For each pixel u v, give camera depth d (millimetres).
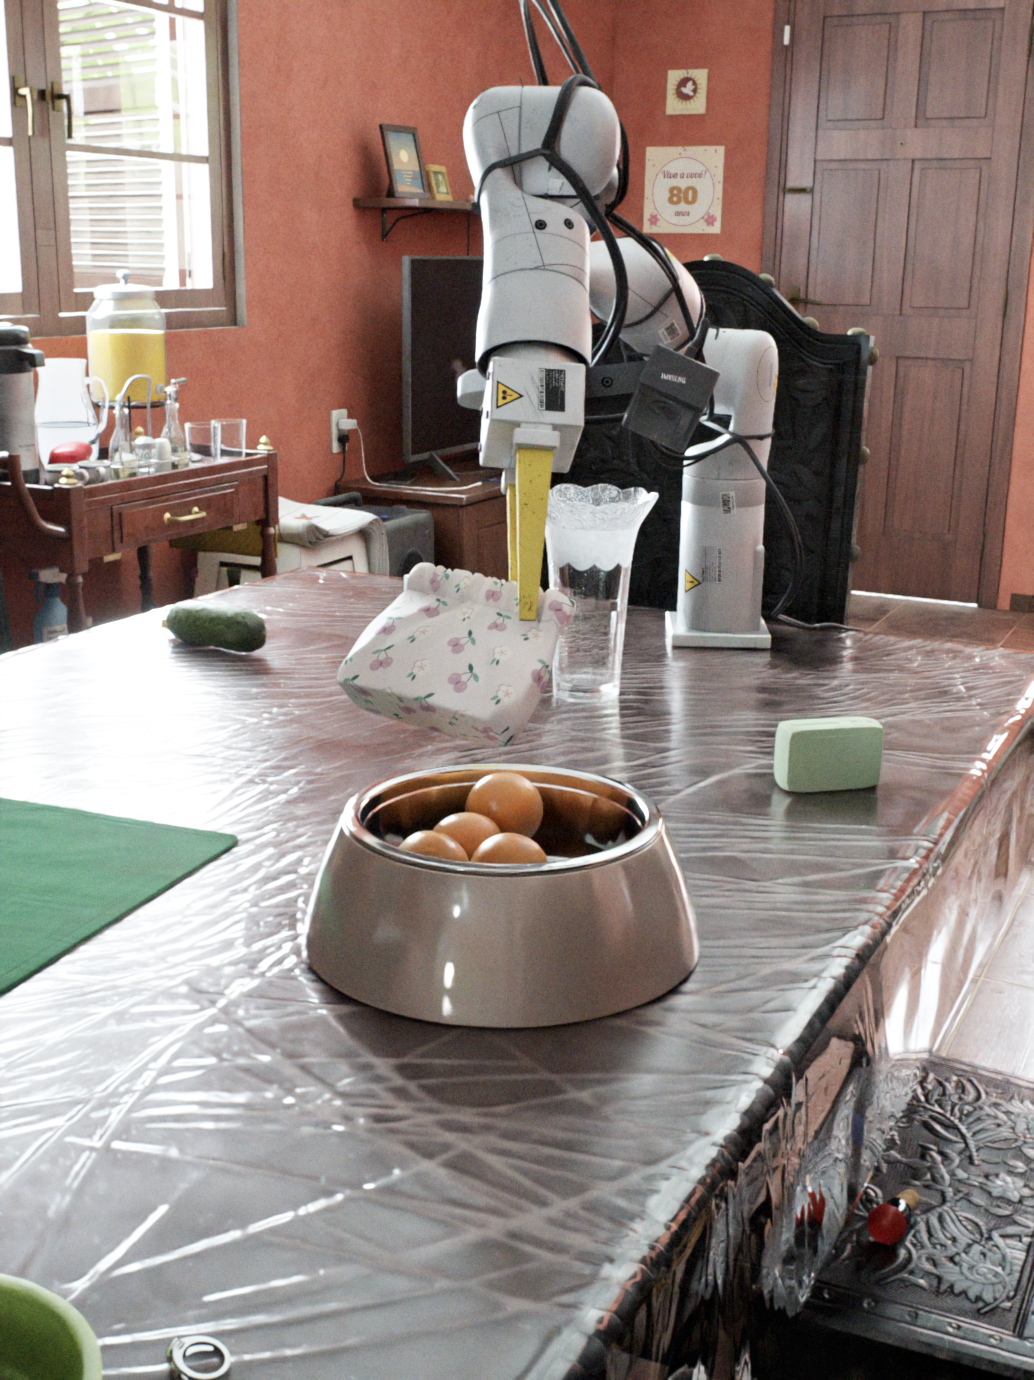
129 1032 891
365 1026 902
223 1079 842
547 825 1085
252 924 1035
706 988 956
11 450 3055
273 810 1245
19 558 3420
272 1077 845
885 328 5580
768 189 5638
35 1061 857
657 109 5762
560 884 908
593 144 1052
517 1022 899
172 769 1339
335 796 1280
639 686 1619
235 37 3855
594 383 1028
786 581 2092
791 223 5641
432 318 4461
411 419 4431
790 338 2049
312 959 969
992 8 5199
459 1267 690
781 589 2096
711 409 1591
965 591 5667
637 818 1021
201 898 1075
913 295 5516
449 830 1011
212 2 3793
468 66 4857
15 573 3415
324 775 1330
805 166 5574
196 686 1592
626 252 1500
